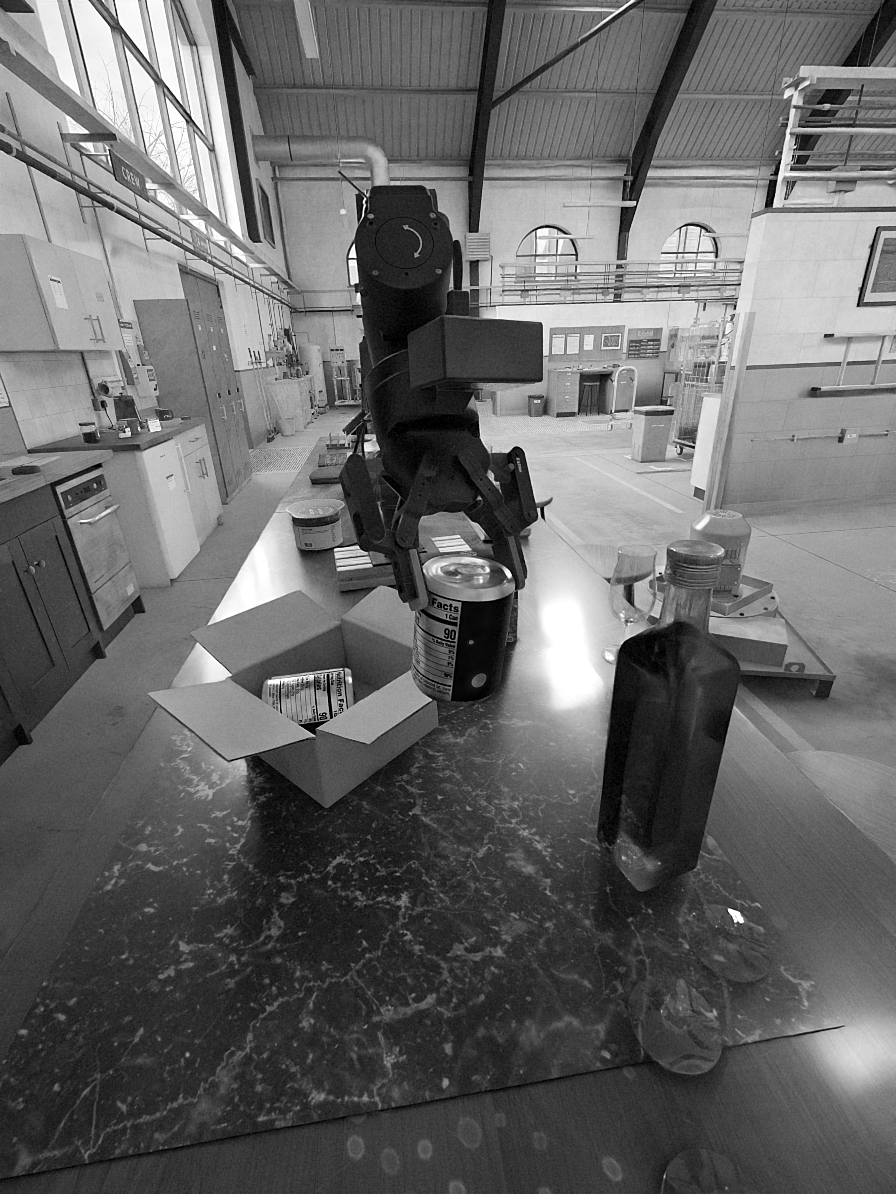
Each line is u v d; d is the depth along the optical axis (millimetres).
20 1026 340
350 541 1193
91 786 1849
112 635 2808
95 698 2332
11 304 2754
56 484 2372
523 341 300
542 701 630
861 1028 324
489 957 367
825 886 408
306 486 1705
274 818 484
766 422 4073
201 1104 300
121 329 4241
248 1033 331
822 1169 270
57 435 3293
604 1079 306
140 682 2436
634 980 351
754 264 3641
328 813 487
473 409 365
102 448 3047
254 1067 315
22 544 2083
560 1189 266
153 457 3269
